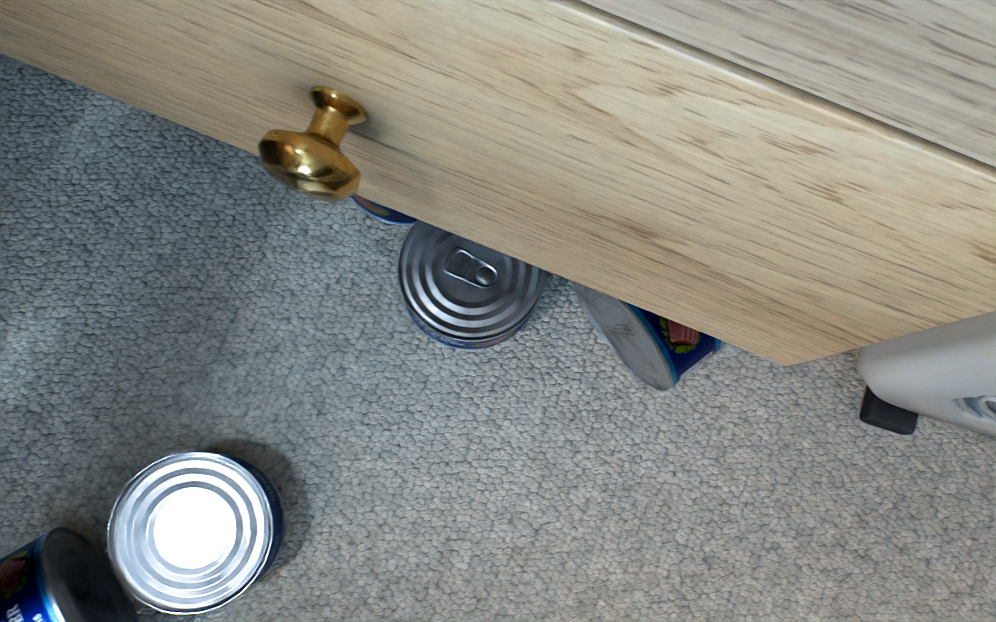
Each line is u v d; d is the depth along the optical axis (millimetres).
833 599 517
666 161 233
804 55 165
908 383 455
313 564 498
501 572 505
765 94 183
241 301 521
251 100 318
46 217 521
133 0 268
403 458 512
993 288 232
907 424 524
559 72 208
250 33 258
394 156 317
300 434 510
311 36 243
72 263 517
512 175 289
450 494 511
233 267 524
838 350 339
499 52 210
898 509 529
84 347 509
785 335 346
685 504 520
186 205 528
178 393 509
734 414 531
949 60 151
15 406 501
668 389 480
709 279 315
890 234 224
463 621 499
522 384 525
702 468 524
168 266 521
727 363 536
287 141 265
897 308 272
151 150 532
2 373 503
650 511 518
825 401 537
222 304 520
